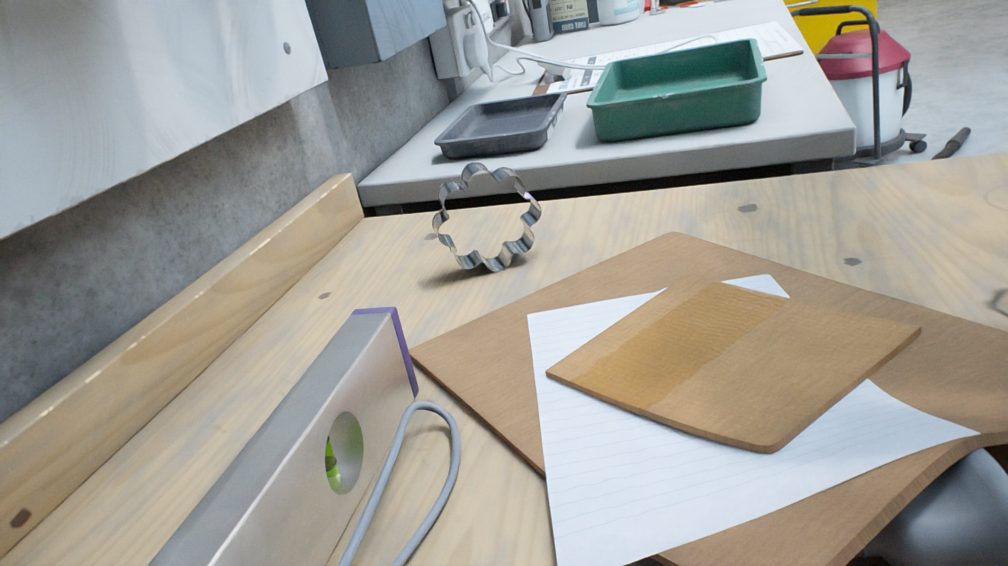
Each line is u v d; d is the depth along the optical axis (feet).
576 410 1.206
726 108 2.217
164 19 1.524
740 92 2.188
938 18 16.202
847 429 0.997
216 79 1.653
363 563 1.024
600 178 2.255
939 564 0.817
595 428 1.155
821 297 1.391
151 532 1.174
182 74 1.555
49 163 1.252
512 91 3.349
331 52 2.287
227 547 0.842
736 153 2.135
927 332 1.238
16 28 1.226
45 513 1.260
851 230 1.644
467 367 1.387
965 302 1.326
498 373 1.349
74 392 1.316
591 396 1.232
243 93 1.738
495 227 2.059
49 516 1.265
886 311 1.313
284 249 1.914
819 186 1.893
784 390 1.121
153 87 1.477
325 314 1.753
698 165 2.173
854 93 9.238
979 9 16.122
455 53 3.178
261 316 1.810
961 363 1.140
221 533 0.857
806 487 0.886
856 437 0.962
